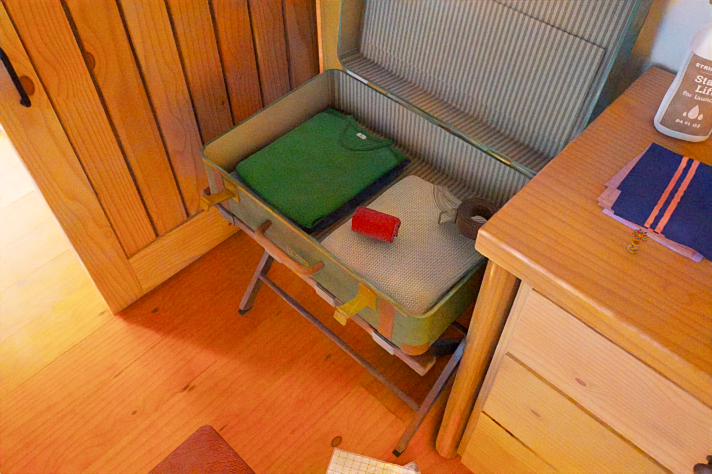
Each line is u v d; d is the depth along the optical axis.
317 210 1.230
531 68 1.160
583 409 0.895
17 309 1.738
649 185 0.825
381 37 1.387
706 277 0.740
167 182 1.578
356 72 1.401
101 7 1.178
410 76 1.387
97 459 1.459
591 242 0.777
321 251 1.082
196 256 1.829
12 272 1.824
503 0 1.141
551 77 1.140
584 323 0.777
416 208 1.252
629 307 0.713
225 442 1.484
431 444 1.481
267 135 1.385
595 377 0.823
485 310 0.944
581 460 0.978
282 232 1.162
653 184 0.826
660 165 0.850
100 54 1.234
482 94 1.267
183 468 1.440
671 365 0.683
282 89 1.695
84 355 1.642
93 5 1.164
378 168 1.316
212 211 1.764
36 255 1.866
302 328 1.695
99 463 1.452
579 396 0.876
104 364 1.624
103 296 1.634
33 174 1.269
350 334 1.682
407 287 1.098
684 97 0.854
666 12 0.981
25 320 1.714
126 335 1.682
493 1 1.151
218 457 1.457
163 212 1.630
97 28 1.197
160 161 1.519
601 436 0.896
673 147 0.893
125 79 1.310
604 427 0.877
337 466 1.446
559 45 1.100
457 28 1.235
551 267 0.751
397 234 1.166
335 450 1.471
